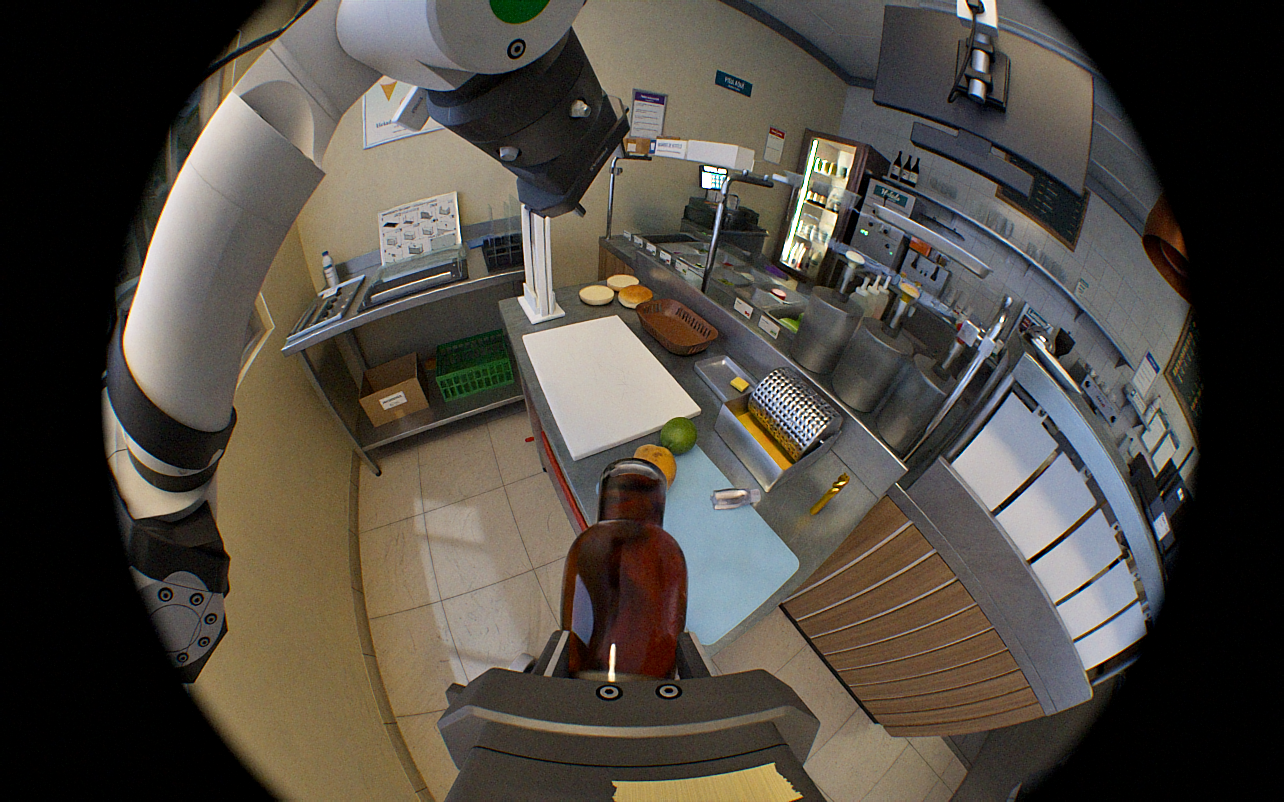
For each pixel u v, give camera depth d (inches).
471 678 29.15
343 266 41.16
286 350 25.08
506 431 64.80
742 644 38.81
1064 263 30.12
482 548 45.52
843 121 78.99
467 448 59.89
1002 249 50.08
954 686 13.13
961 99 8.75
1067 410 7.00
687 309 34.56
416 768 13.48
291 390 29.43
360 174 33.31
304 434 31.45
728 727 2.03
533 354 27.66
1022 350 10.05
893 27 8.69
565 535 50.24
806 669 34.81
